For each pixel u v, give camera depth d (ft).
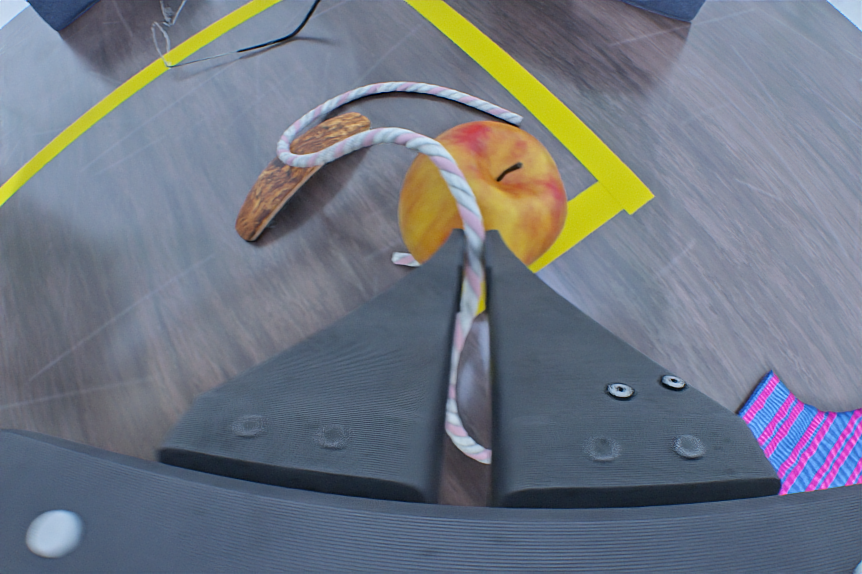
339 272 0.781
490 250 0.434
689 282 0.731
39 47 1.137
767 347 0.682
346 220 0.812
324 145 0.796
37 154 0.959
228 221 0.831
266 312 0.767
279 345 0.747
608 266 0.751
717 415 0.190
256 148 0.882
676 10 0.883
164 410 0.722
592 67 0.894
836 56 0.891
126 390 0.738
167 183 0.876
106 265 0.825
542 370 0.235
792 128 0.821
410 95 0.895
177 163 0.890
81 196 0.892
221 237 0.822
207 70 0.977
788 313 0.697
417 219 0.597
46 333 0.787
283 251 0.802
